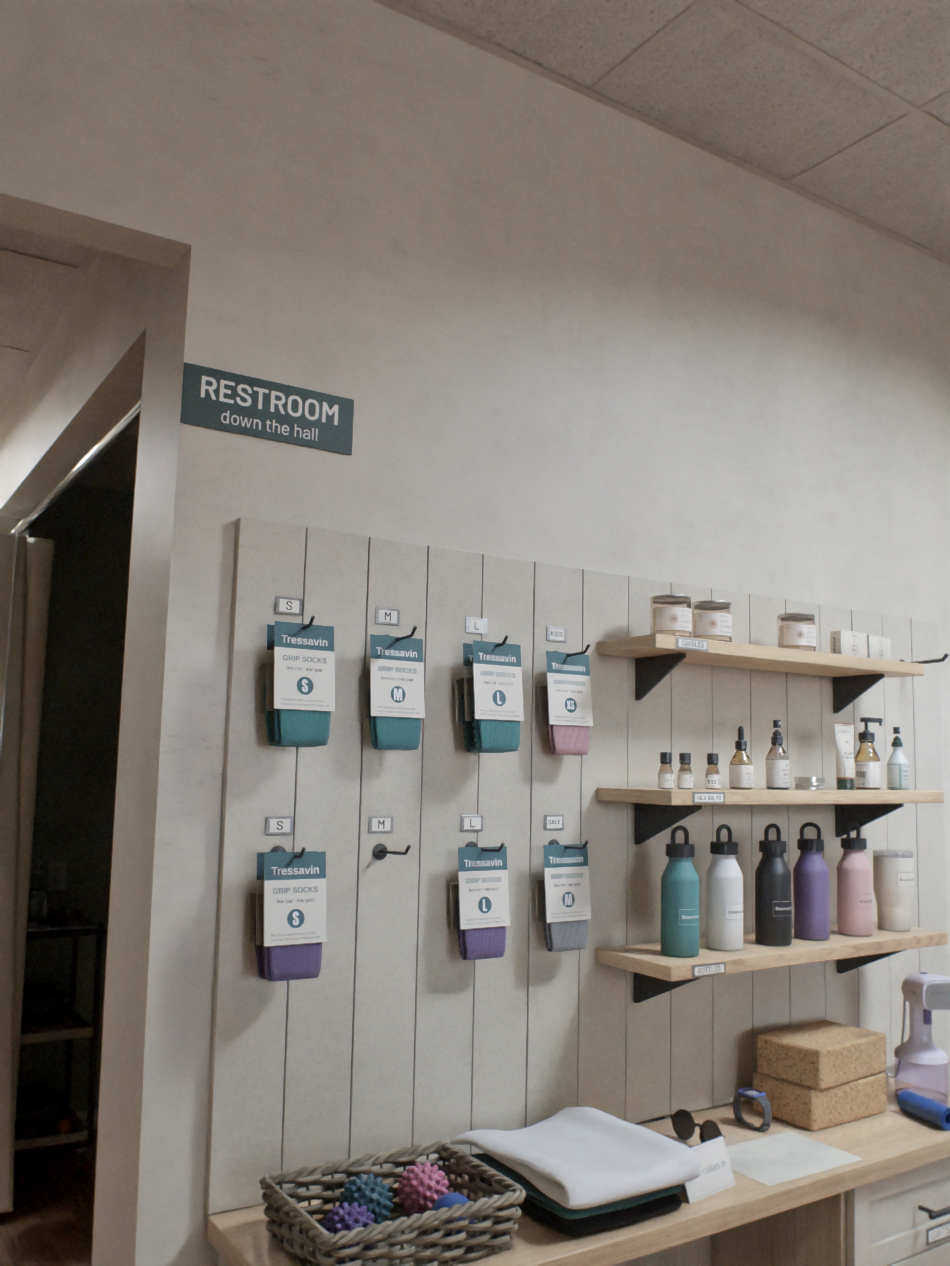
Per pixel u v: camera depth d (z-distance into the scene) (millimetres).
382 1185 1483
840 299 2587
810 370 2494
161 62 1679
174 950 1558
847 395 2563
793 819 2284
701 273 2321
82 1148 3629
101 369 2181
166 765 1579
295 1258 1393
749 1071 2144
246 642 1647
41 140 1563
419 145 1940
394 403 1858
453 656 1851
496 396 1981
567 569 2008
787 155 2384
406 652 1755
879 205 2583
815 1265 1828
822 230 2576
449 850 1809
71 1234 3161
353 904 1702
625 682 2060
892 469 2633
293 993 1632
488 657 1804
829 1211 1815
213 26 1735
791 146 2348
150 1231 1498
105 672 4307
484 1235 1415
